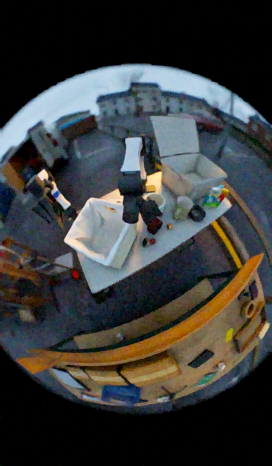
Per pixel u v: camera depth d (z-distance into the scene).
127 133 2.504
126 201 0.345
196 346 0.300
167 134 0.480
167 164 0.577
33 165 1.805
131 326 0.837
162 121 0.403
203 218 0.609
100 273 0.577
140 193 0.352
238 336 0.235
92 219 0.558
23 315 0.918
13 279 1.084
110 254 0.393
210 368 0.194
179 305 0.873
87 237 0.545
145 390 0.175
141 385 0.163
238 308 0.331
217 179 0.525
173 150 0.574
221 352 0.238
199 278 1.105
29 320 0.897
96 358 0.269
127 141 0.307
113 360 0.244
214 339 0.294
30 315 0.942
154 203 0.467
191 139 0.531
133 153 0.304
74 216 0.661
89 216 0.533
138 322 0.849
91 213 0.535
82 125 4.024
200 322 0.290
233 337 0.260
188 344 0.313
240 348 0.177
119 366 0.272
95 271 0.583
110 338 0.791
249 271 0.325
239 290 0.284
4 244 0.745
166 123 0.418
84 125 4.102
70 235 0.454
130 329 0.825
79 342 0.759
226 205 0.665
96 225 0.611
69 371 0.196
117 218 0.567
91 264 0.600
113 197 0.763
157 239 0.619
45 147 1.344
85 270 0.589
